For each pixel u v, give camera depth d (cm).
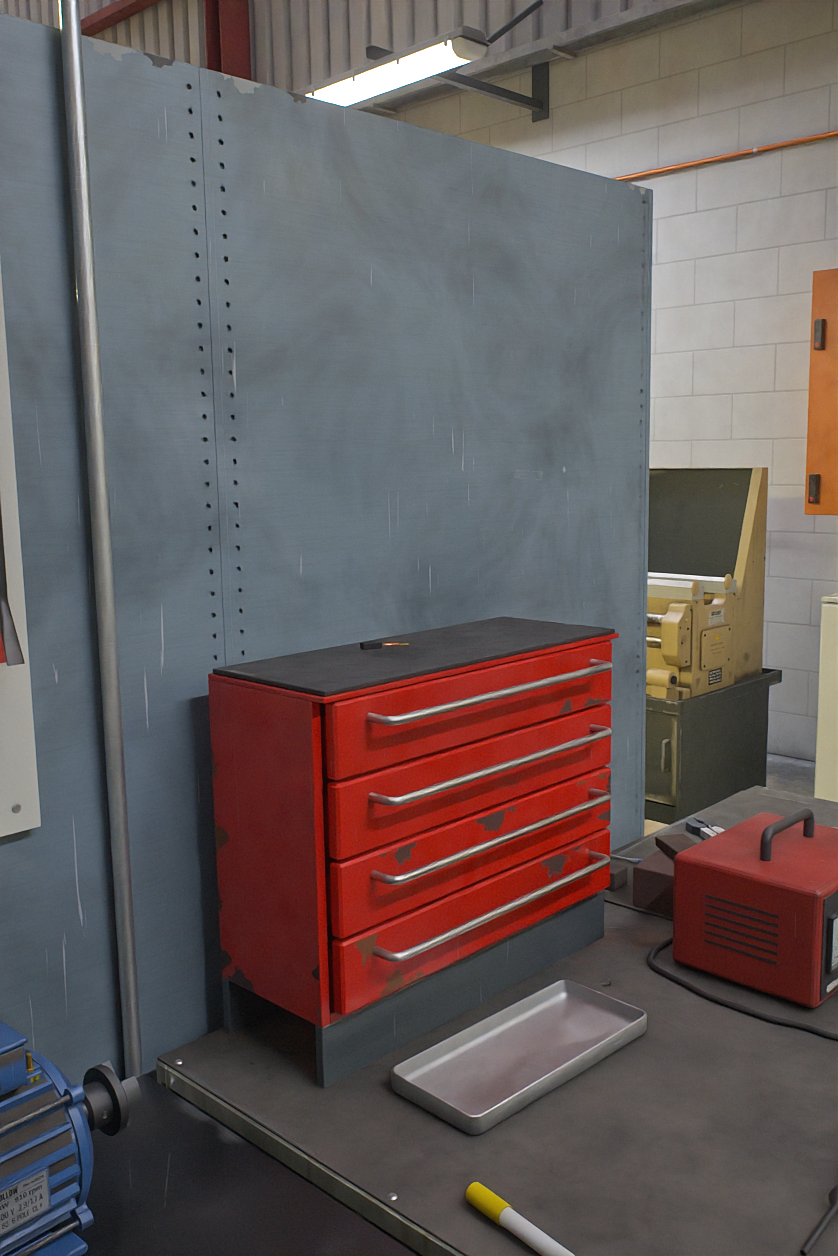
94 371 116.5
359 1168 109.0
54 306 115.6
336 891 119.2
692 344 513.3
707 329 507.3
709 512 458.7
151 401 124.7
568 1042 130.8
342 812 117.9
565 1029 133.7
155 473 125.9
